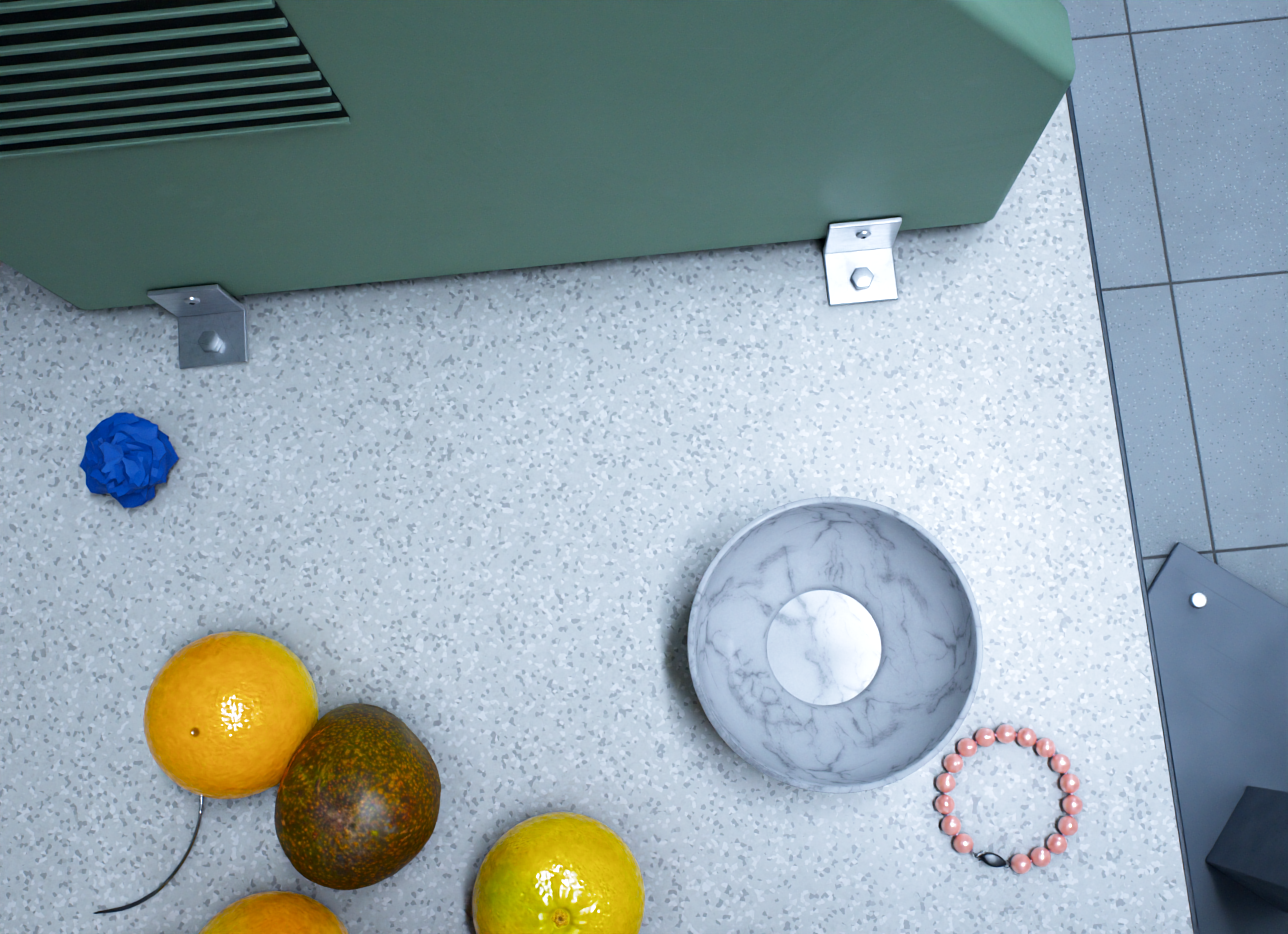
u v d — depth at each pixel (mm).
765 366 664
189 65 432
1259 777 1456
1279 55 1614
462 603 649
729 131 522
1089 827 621
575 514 654
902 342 664
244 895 628
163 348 676
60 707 647
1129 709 629
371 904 626
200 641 597
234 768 575
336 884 560
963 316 665
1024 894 617
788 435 658
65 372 676
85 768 641
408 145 508
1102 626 637
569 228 611
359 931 624
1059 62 495
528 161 533
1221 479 1528
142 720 644
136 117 464
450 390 667
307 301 678
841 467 654
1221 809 1452
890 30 453
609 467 658
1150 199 1588
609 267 676
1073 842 620
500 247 627
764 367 664
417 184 545
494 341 671
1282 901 1345
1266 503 1521
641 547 651
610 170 549
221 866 631
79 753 643
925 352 663
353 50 433
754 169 562
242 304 672
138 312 680
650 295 673
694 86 481
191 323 675
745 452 657
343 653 647
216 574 655
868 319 667
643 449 659
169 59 427
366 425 666
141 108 456
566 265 677
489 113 487
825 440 657
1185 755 1463
